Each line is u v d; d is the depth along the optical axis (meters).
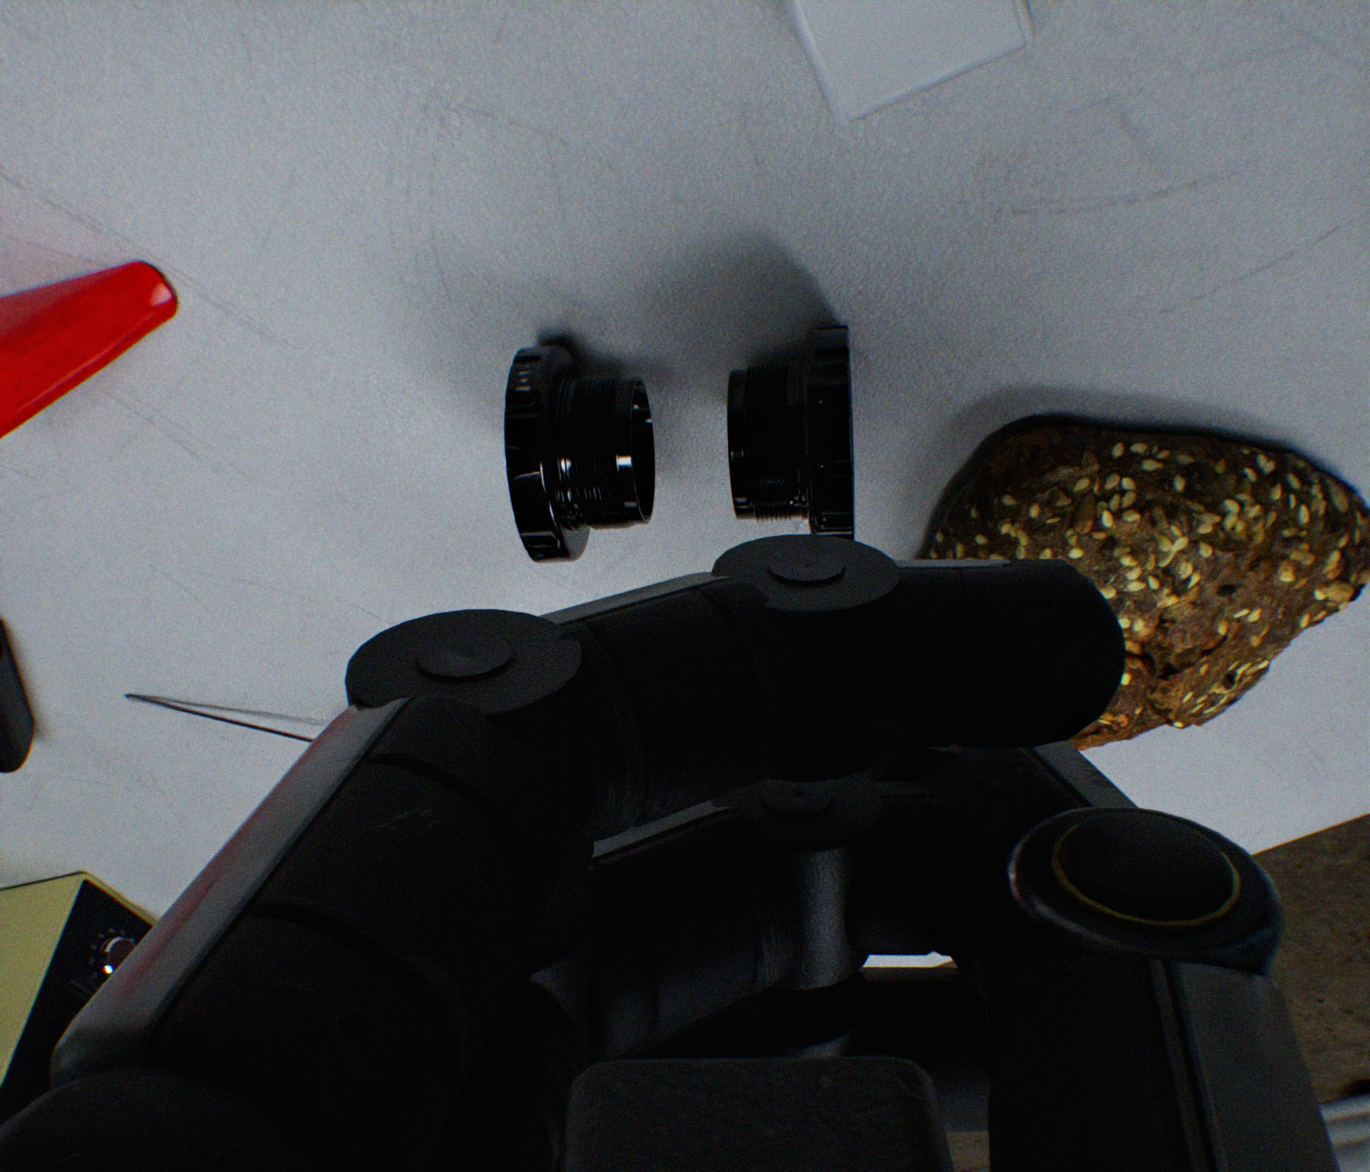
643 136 0.274
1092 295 0.294
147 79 0.272
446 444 0.343
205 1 0.259
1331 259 0.283
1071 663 0.142
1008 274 0.292
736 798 0.163
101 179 0.291
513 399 0.288
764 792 0.163
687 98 0.267
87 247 0.305
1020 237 0.285
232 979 0.087
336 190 0.289
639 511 0.299
